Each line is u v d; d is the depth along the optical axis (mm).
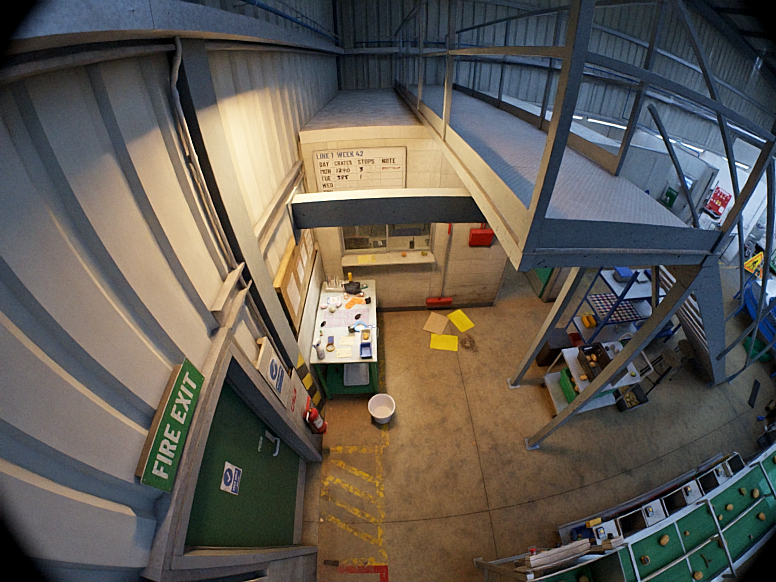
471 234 3199
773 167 554
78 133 443
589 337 3006
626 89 5231
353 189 2804
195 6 604
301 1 2210
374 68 5195
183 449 785
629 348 1421
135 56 561
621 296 2378
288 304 2061
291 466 2147
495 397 3112
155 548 528
